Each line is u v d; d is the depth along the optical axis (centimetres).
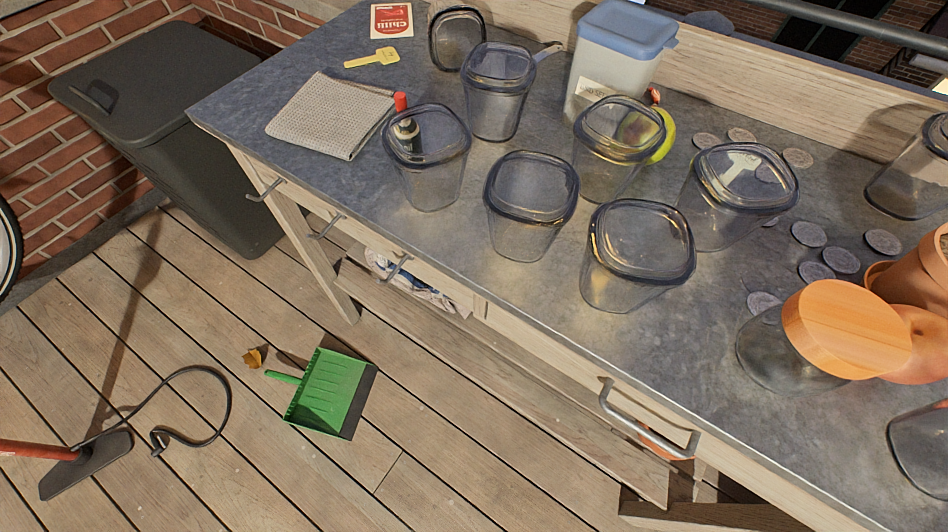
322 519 108.3
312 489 112.1
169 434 118.8
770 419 38.2
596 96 53.0
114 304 142.7
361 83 66.1
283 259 152.3
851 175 54.8
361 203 52.5
